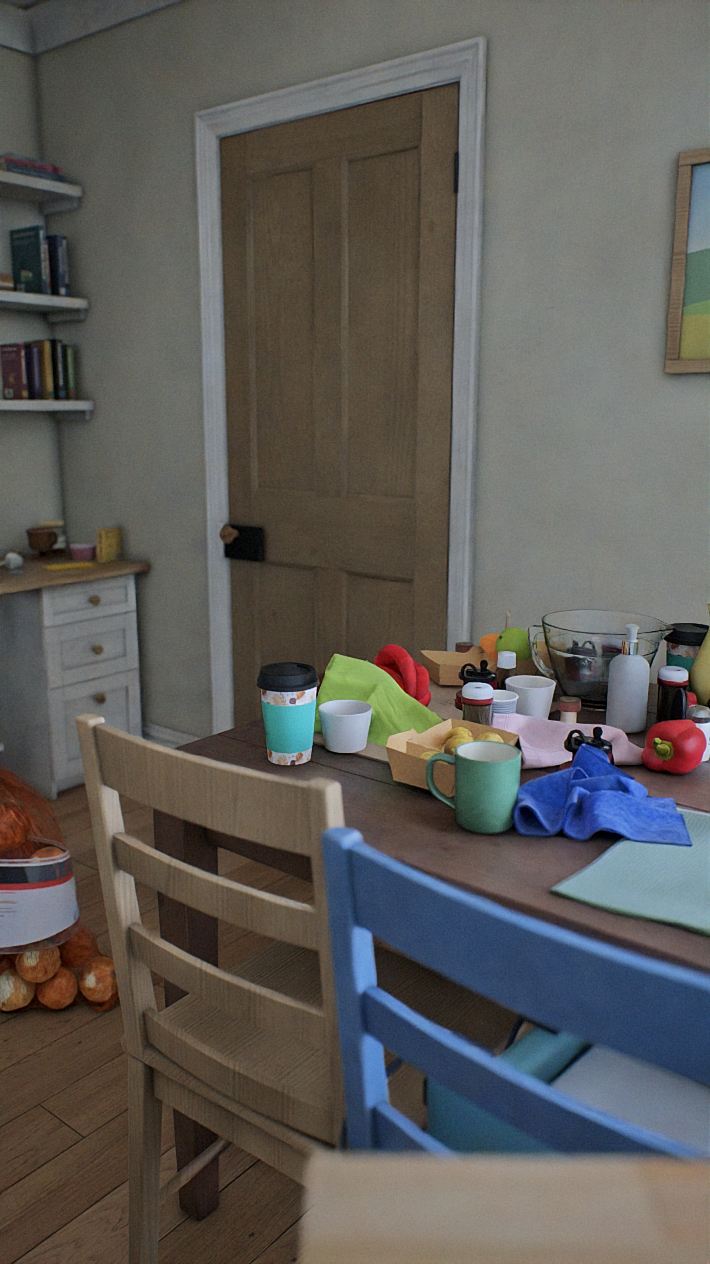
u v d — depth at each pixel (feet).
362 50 8.225
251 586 10.109
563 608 7.927
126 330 10.648
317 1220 1.308
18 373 10.649
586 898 3.378
